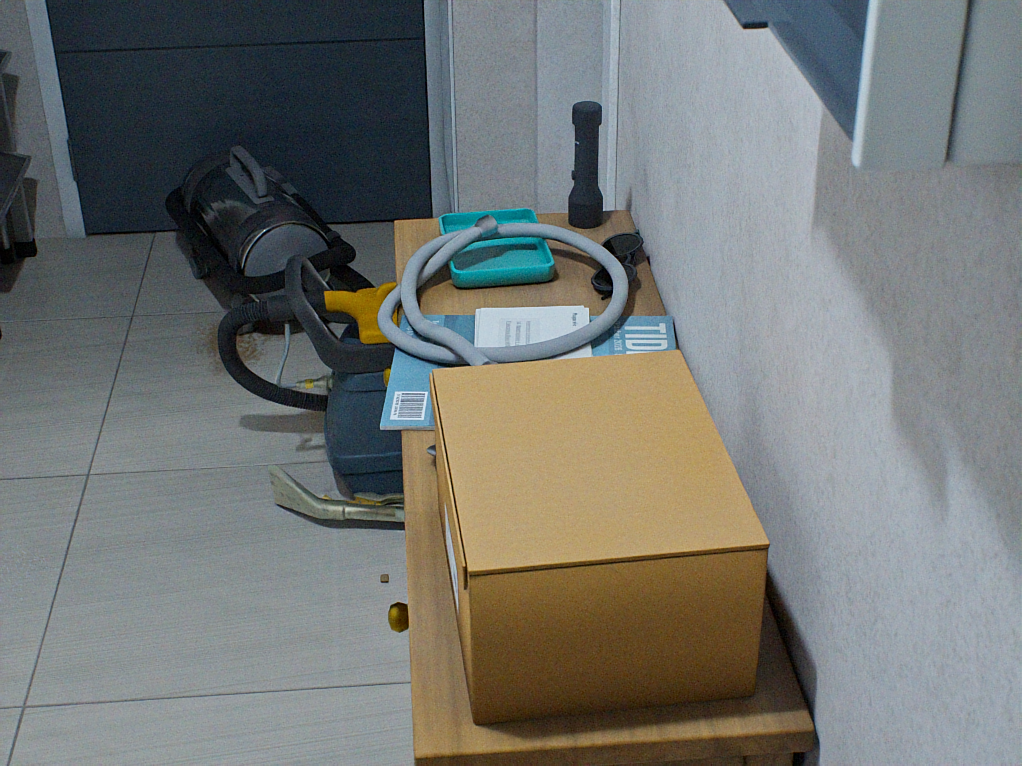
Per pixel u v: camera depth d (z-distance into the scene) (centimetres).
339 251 301.3
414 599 116.5
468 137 290.6
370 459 257.3
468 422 113.0
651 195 164.0
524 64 284.0
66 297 333.1
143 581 247.2
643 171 168.6
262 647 232.8
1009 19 54.5
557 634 101.5
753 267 117.5
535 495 104.9
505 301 158.1
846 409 94.2
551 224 174.0
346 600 242.2
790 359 107.5
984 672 73.1
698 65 134.8
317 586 245.4
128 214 356.7
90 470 275.2
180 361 308.5
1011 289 67.4
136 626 237.5
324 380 258.8
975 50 55.0
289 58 340.4
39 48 334.7
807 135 99.9
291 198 319.3
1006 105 56.2
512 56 283.1
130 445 282.0
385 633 235.2
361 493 257.6
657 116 157.6
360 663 229.4
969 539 74.2
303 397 274.9
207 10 333.5
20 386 300.8
